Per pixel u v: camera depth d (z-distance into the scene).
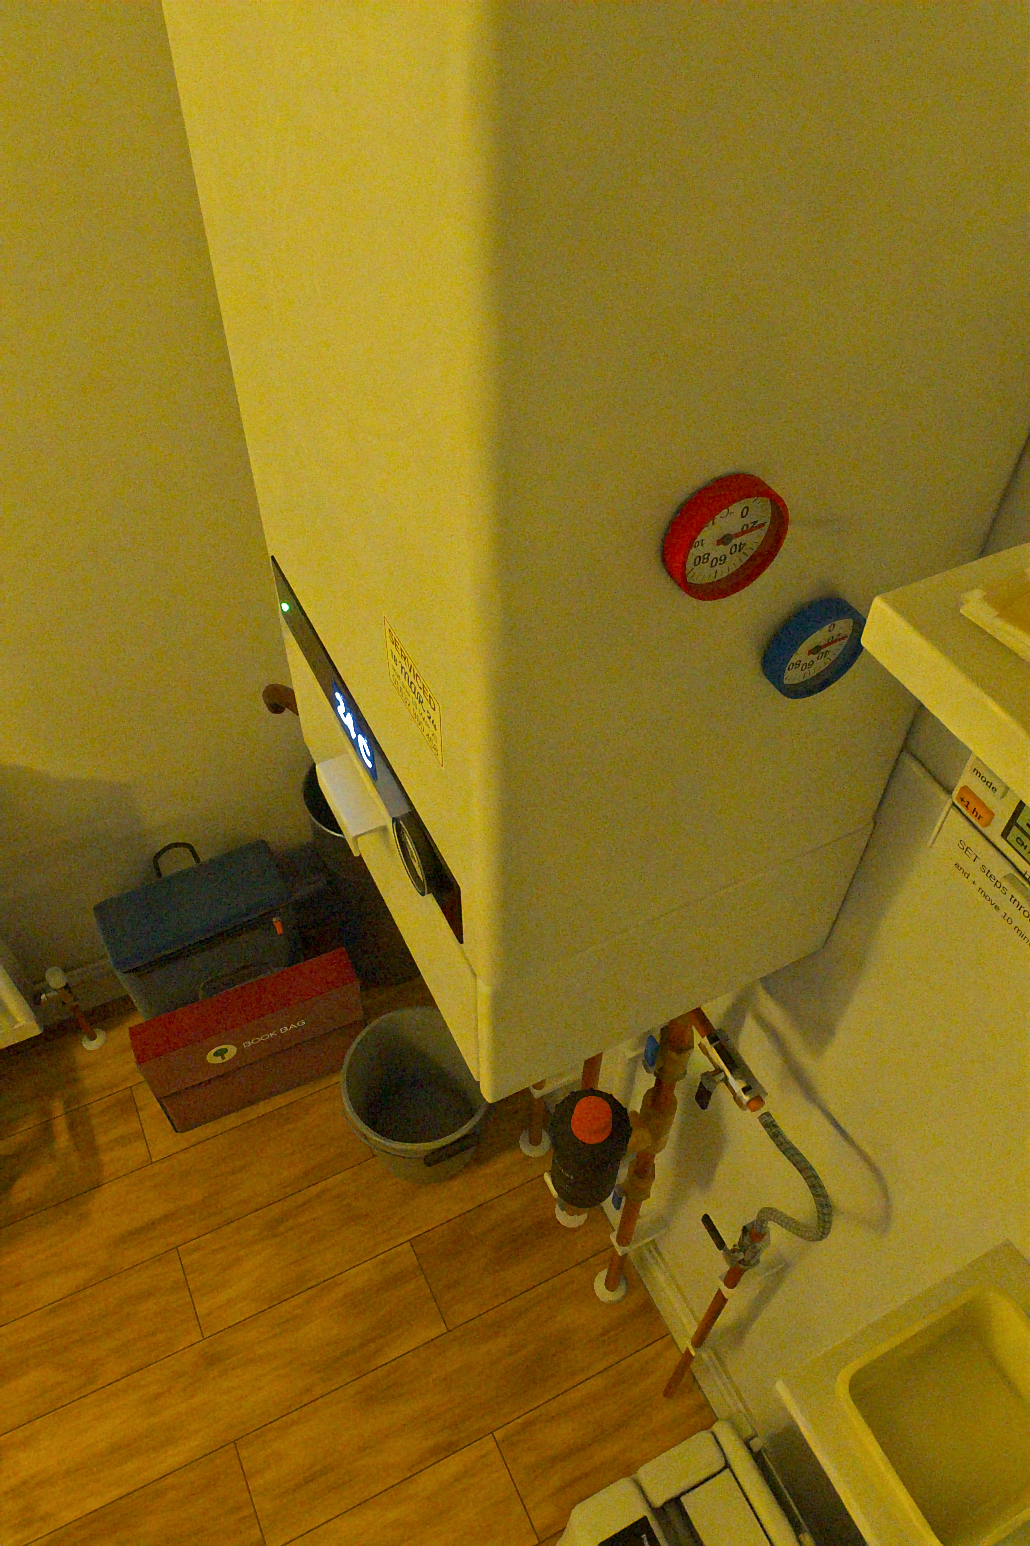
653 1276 1.612
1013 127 0.377
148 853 1.797
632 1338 1.626
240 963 1.791
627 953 0.701
